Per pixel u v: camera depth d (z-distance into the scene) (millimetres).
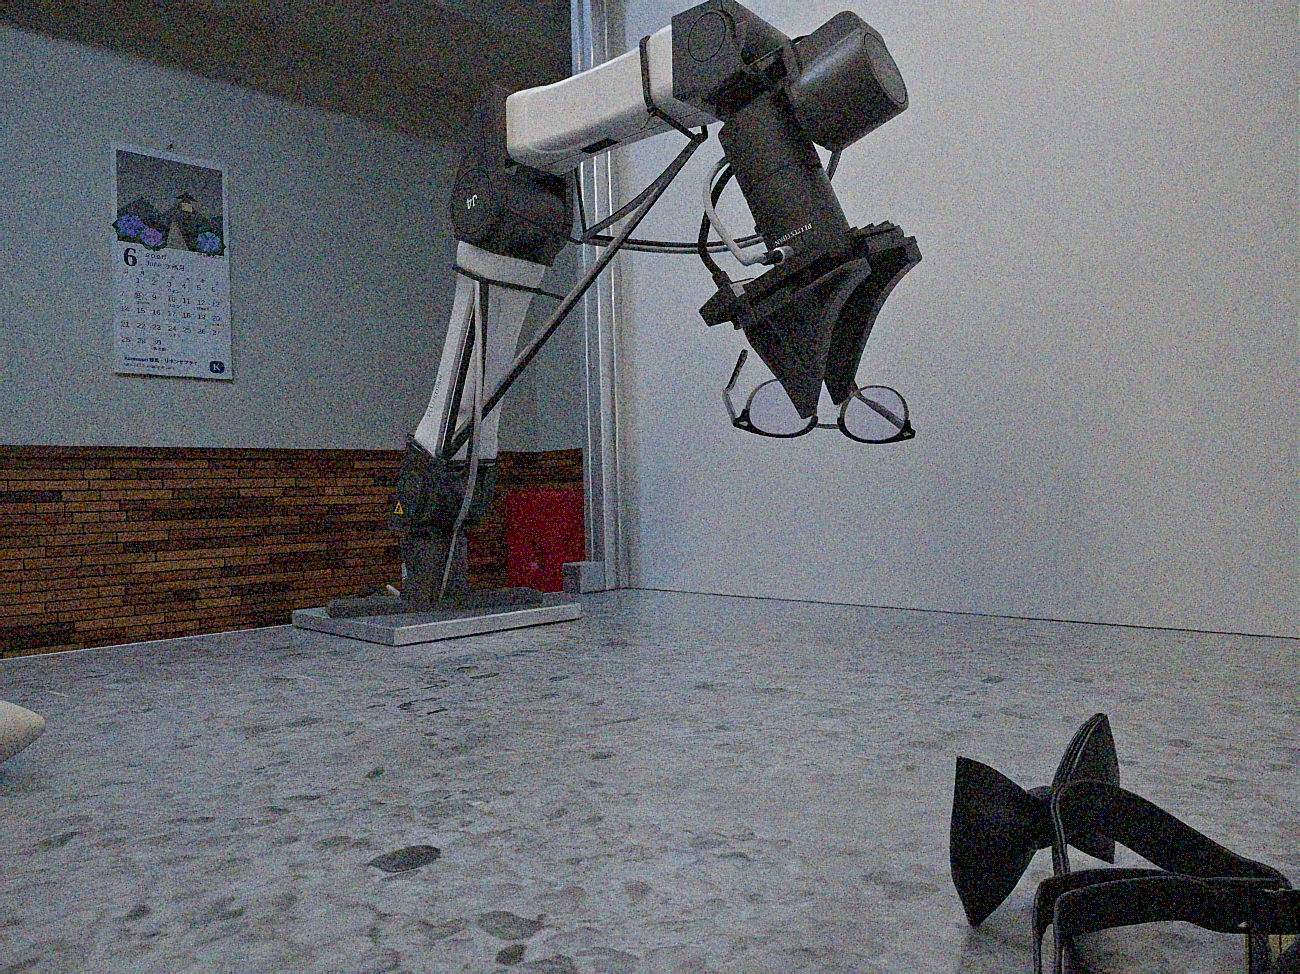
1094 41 754
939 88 853
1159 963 223
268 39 2244
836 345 663
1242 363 683
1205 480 702
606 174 1161
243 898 275
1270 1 665
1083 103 761
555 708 513
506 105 756
